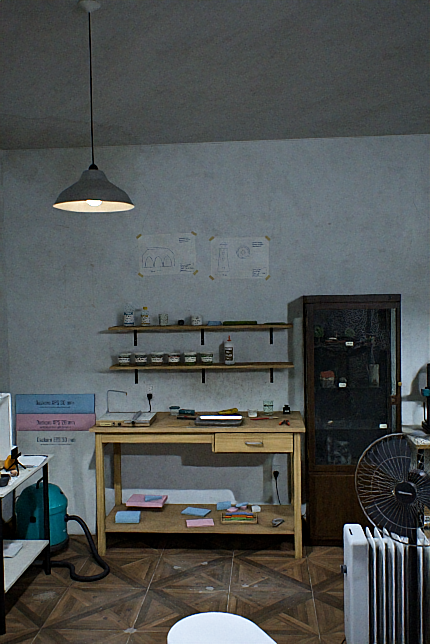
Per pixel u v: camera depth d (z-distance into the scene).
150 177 4.707
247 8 2.604
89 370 4.807
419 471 2.389
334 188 4.602
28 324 4.831
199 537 4.570
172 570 4.031
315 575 3.922
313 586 3.776
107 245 4.755
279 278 4.662
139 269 4.743
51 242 4.789
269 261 4.662
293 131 4.417
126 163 4.718
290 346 4.676
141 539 4.553
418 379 4.611
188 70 3.264
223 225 4.679
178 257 4.714
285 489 4.724
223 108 3.888
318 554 4.235
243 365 4.502
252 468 4.738
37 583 3.884
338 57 3.128
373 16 2.694
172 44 2.943
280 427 4.130
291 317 4.667
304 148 4.607
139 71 3.267
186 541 4.501
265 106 3.863
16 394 4.832
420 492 2.343
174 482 4.791
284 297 4.665
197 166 4.676
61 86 3.464
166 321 4.743
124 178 4.724
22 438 4.756
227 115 4.029
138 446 4.801
